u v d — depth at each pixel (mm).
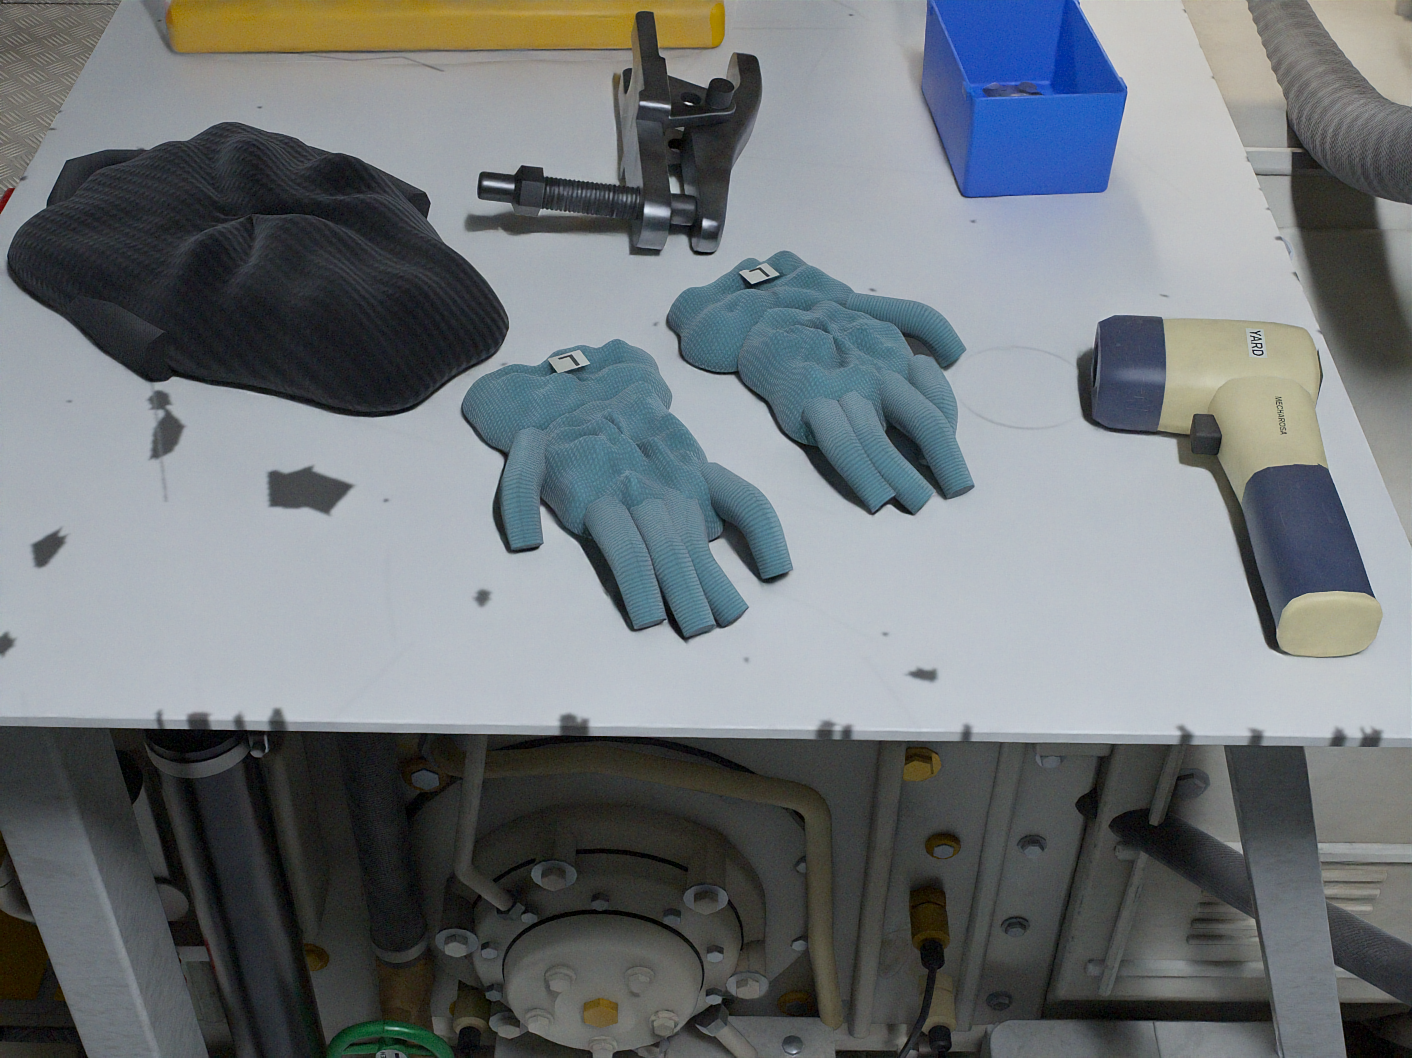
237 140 940
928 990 1219
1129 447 840
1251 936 1256
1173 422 833
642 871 1158
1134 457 835
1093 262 956
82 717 706
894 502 808
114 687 718
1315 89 1068
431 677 724
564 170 1019
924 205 996
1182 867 1150
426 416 850
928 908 1240
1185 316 920
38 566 769
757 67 1038
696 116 981
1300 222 1098
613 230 973
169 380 868
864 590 766
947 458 802
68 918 904
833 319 868
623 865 1157
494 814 1179
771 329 868
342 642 738
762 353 851
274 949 1106
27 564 770
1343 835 1186
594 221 979
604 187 941
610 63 1115
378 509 800
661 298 925
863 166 1026
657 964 1156
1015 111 967
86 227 907
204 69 1103
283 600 756
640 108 967
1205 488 819
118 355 871
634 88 1003
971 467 827
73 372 872
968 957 1298
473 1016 1299
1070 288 937
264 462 823
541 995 1175
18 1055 1362
